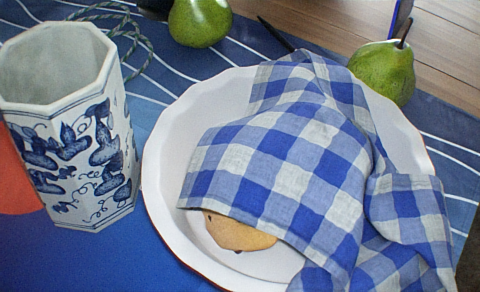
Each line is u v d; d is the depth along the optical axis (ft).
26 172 1.297
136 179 1.470
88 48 1.276
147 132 1.659
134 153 1.426
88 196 1.281
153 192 1.330
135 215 1.451
